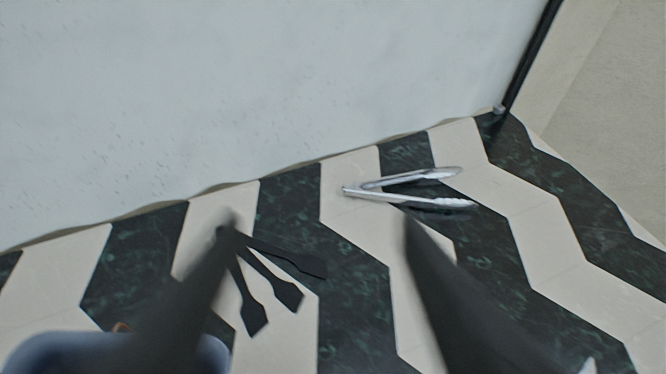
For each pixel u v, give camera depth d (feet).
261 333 1.904
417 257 0.334
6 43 1.473
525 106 4.339
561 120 4.789
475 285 0.257
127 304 1.946
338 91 2.347
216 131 2.184
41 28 1.497
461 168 2.612
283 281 2.069
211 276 0.309
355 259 2.198
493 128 3.001
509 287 2.156
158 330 0.218
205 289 0.293
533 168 2.757
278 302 2.008
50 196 2.013
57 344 1.393
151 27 1.653
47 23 1.498
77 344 1.396
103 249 2.126
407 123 2.838
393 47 2.291
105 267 2.061
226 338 1.877
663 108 4.360
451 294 0.252
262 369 1.802
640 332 2.046
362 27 2.102
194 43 1.804
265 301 2.007
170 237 2.202
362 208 2.427
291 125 2.381
